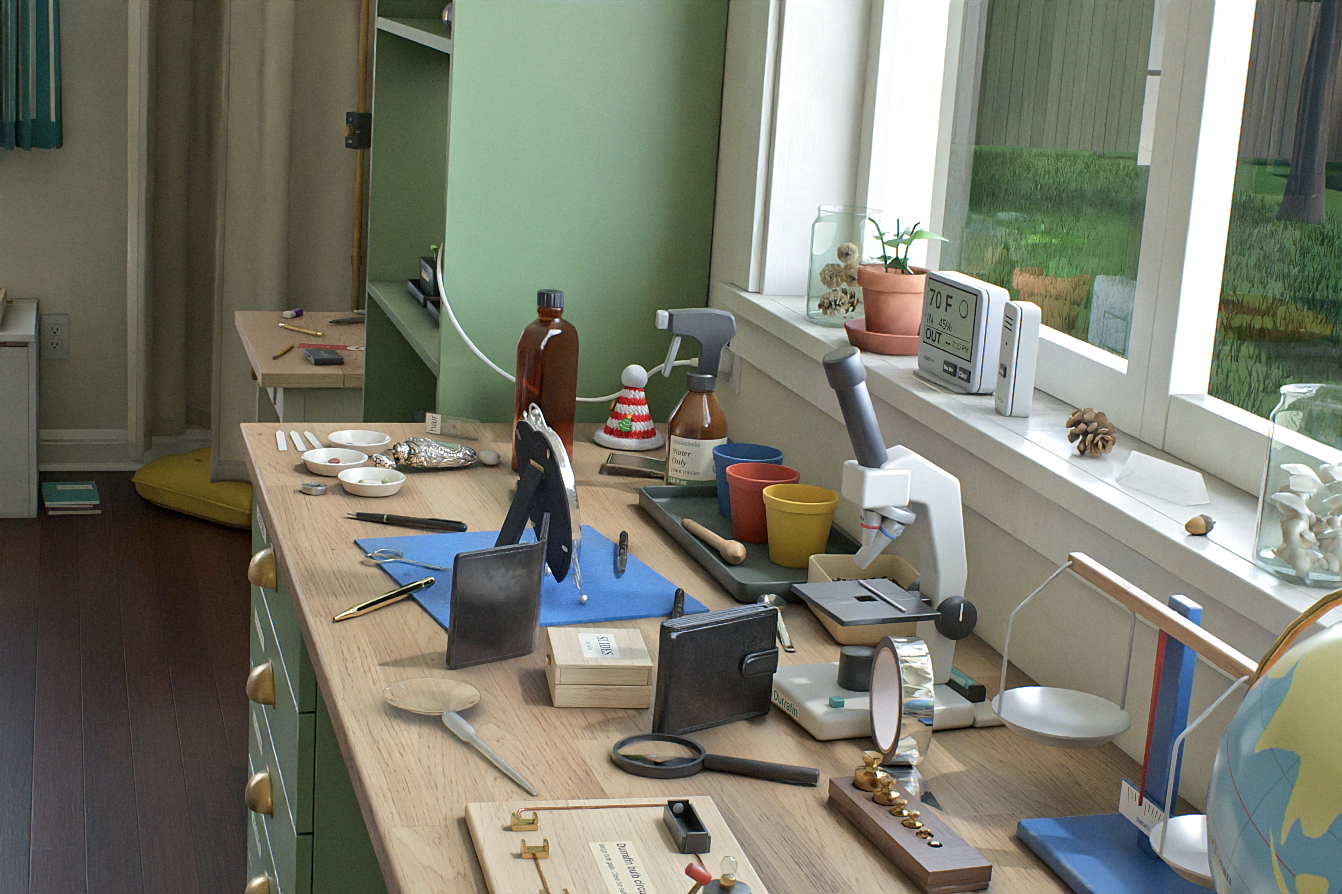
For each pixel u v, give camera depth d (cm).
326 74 469.2
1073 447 182.7
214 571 458.8
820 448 235.4
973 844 147.1
